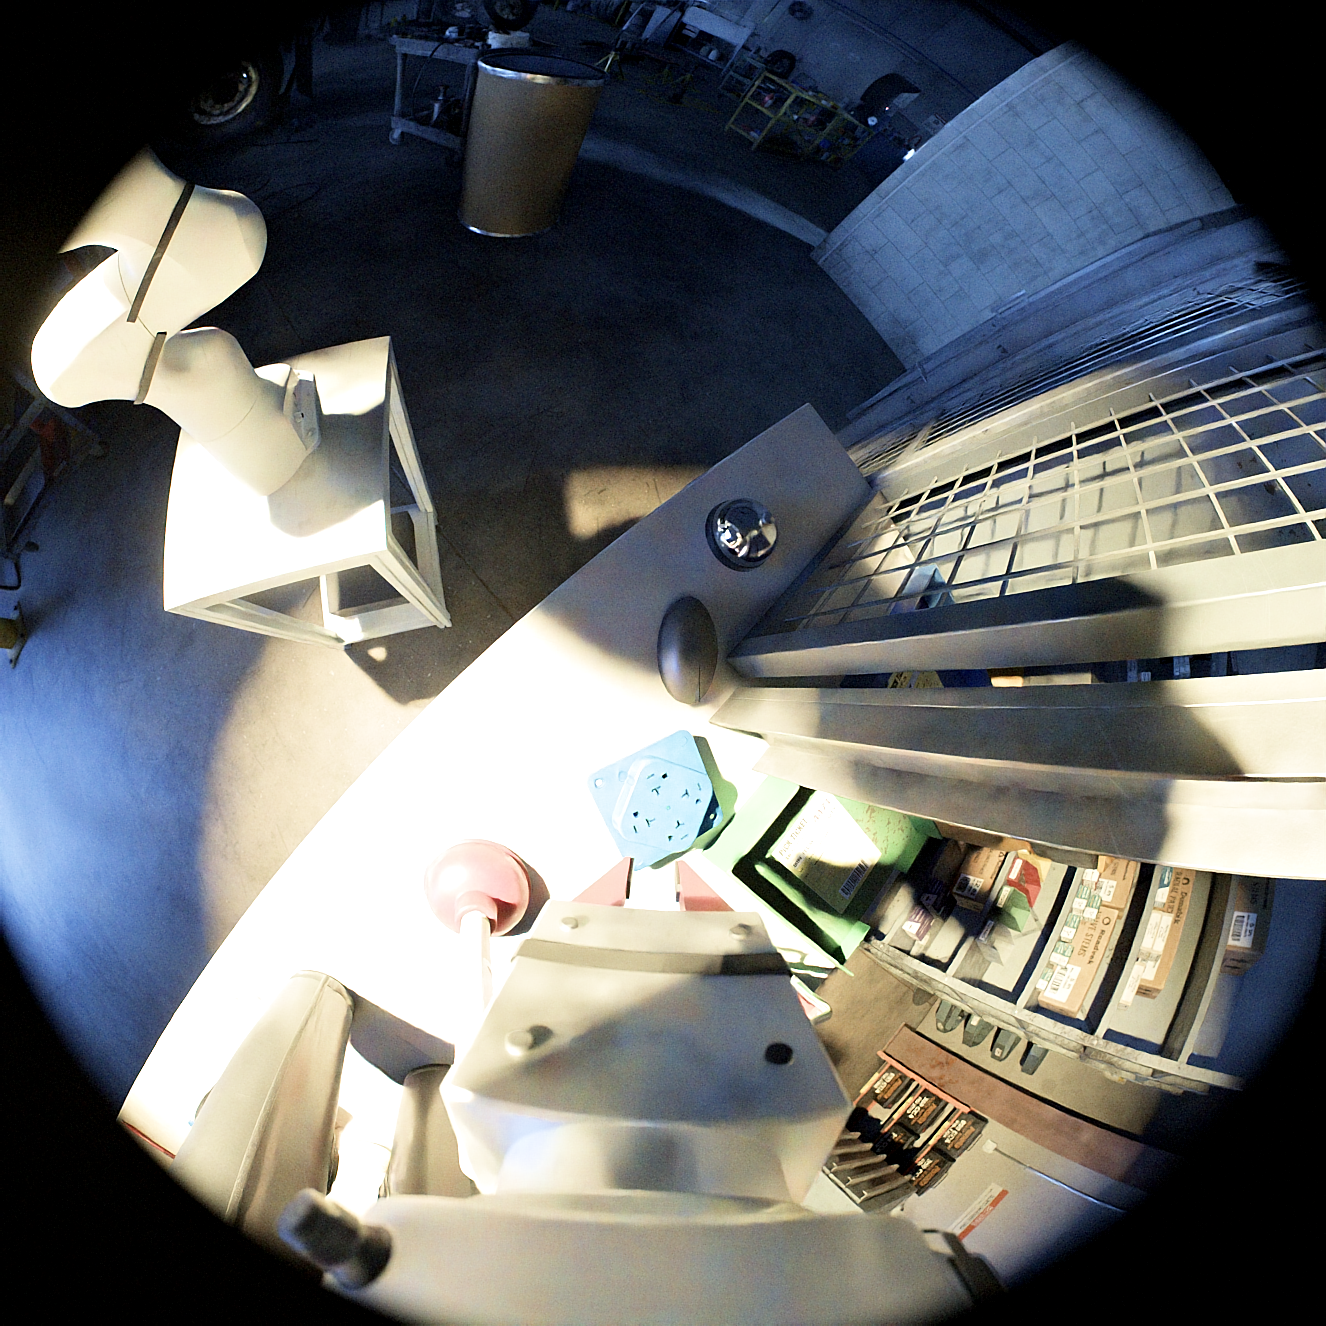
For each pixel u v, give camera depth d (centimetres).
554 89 57.8
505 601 129.5
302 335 95.2
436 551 108.8
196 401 18.4
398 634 114.2
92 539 52.2
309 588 101.6
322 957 23.4
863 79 292.3
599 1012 7.0
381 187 100.5
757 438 48.1
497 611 128.2
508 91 54.1
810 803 46.3
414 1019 26.0
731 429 173.1
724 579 44.1
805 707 31.3
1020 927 112.0
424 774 30.6
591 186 154.3
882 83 194.9
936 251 166.0
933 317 207.7
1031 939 112.0
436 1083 22.6
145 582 68.9
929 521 54.7
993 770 20.4
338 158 82.4
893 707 23.8
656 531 41.3
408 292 114.4
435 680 118.3
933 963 138.1
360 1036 22.9
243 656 89.5
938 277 180.8
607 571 38.9
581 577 37.8
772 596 46.6
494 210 114.6
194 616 36.2
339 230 94.8
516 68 45.6
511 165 91.4
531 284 137.8
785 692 35.4
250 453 30.3
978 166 95.9
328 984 22.0
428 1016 26.7
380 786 28.9
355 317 105.1
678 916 12.0
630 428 152.6
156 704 70.1
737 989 8.1
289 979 20.1
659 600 40.9
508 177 97.6
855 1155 86.4
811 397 199.2
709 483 44.4
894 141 302.8
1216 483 17.3
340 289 100.3
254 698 90.5
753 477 47.1
